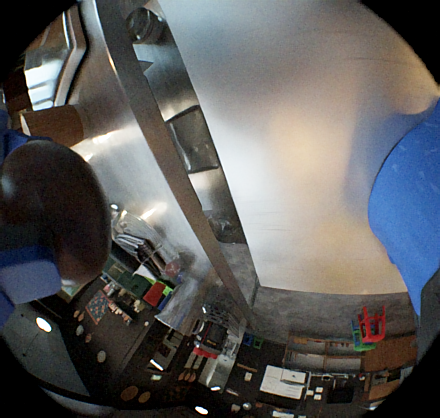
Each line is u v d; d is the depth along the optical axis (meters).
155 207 0.272
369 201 0.099
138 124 0.171
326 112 0.081
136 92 0.162
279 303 2.099
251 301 0.738
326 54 0.057
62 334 2.697
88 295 4.117
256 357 4.171
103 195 0.060
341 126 0.082
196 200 0.282
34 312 2.287
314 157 0.103
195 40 0.079
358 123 0.074
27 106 1.017
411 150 0.054
